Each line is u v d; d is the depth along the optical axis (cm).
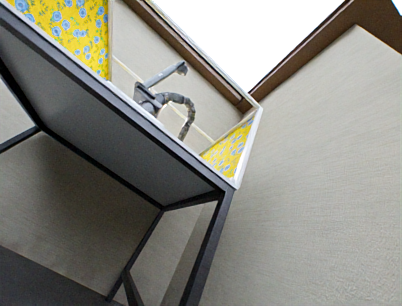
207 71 313.6
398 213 58.4
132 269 140.6
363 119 96.1
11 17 54.7
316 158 105.7
